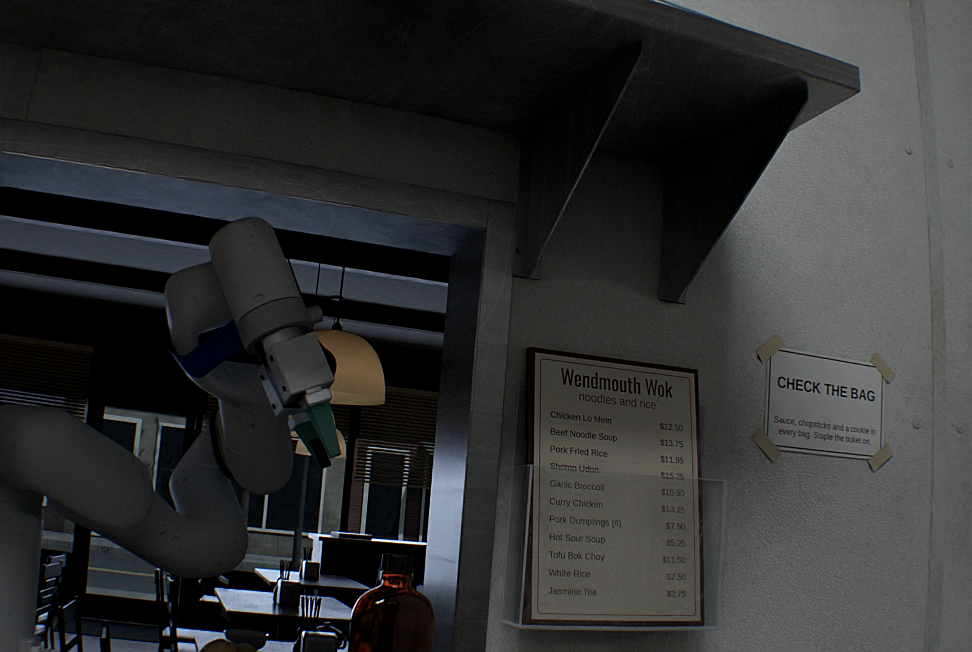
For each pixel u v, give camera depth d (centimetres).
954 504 124.6
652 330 112.3
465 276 111.2
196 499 120.0
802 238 122.7
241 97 100.2
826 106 95.5
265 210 105.0
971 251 134.2
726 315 116.3
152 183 97.8
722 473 112.2
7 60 91.8
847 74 91.1
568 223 111.0
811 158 125.8
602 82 93.8
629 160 115.4
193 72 98.8
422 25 86.5
